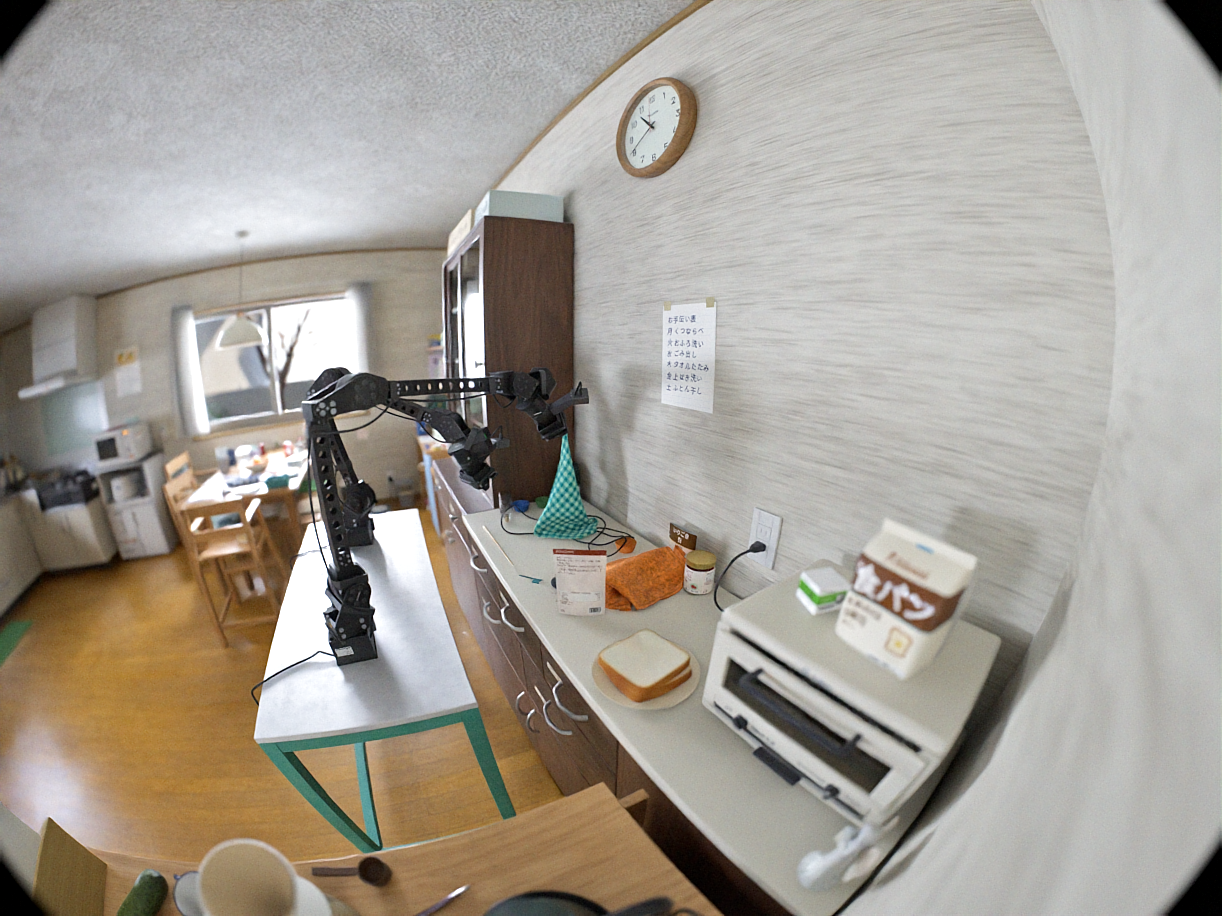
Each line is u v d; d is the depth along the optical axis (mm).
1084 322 255
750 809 377
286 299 2636
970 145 304
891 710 301
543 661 838
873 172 454
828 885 239
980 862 77
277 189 1364
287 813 745
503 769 1148
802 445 698
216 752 850
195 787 651
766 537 788
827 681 367
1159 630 50
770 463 769
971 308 395
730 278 770
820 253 586
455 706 605
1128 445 158
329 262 2753
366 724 529
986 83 228
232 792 720
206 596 1380
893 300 498
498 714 1408
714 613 821
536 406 1027
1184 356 59
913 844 224
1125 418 174
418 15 545
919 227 426
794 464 719
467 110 1118
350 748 1110
